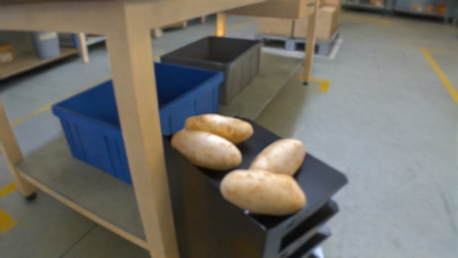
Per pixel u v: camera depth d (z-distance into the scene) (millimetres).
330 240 858
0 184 1077
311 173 506
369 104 1753
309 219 503
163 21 468
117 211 730
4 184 1078
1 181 1094
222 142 518
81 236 871
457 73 2392
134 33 407
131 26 398
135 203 758
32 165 897
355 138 1395
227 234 463
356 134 1429
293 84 2048
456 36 4204
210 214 495
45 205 986
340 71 2328
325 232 553
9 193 1032
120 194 788
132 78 430
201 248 593
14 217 923
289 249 437
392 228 882
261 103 1316
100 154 835
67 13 443
